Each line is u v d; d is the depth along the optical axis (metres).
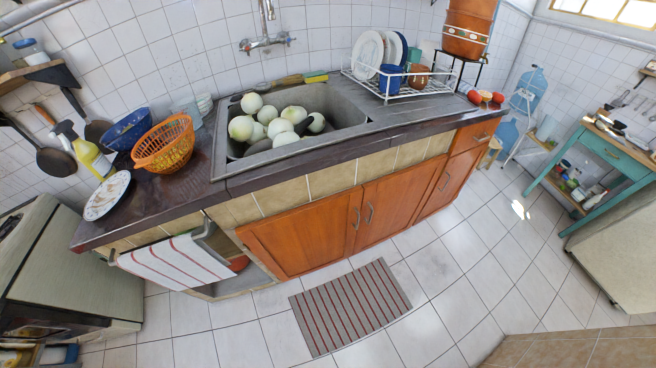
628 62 0.509
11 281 0.250
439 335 0.787
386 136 0.500
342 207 0.664
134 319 0.720
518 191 1.408
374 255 1.160
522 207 1.285
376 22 0.764
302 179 0.520
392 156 0.608
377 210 0.795
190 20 0.482
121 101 0.530
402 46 0.637
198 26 0.513
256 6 0.551
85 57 0.357
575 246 0.811
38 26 0.222
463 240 1.165
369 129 0.517
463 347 0.714
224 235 0.747
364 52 0.703
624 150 0.526
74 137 0.315
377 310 0.928
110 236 0.317
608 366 0.190
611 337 0.238
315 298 0.992
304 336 0.845
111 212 0.351
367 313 0.921
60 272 0.428
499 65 1.282
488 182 1.505
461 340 0.743
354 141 0.488
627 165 0.531
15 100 0.275
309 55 0.793
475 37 0.566
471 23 0.537
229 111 0.665
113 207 0.363
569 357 0.302
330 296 0.998
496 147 1.390
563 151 0.912
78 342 0.482
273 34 0.663
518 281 0.892
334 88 0.717
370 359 0.750
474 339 0.729
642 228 0.432
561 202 1.243
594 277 0.677
